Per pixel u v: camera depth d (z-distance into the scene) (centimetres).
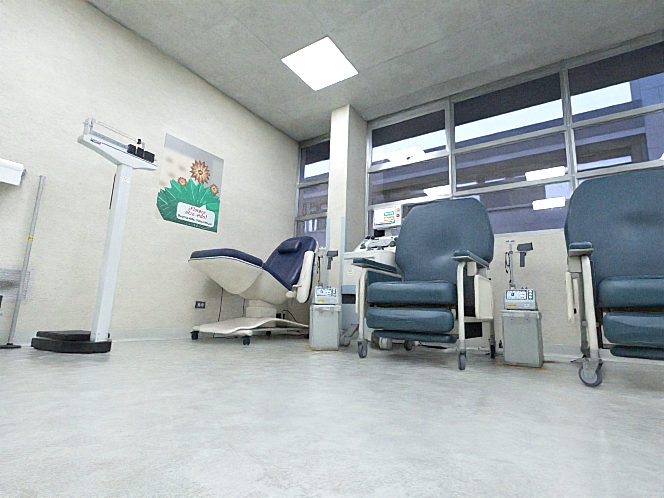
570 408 121.3
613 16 286.6
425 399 126.8
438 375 179.4
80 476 61.2
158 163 332.9
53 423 87.6
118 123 304.5
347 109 418.9
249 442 79.7
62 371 154.4
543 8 281.6
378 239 357.1
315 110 435.5
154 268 322.6
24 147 249.0
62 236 264.5
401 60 344.6
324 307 279.3
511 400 130.1
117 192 232.9
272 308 359.7
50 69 265.3
